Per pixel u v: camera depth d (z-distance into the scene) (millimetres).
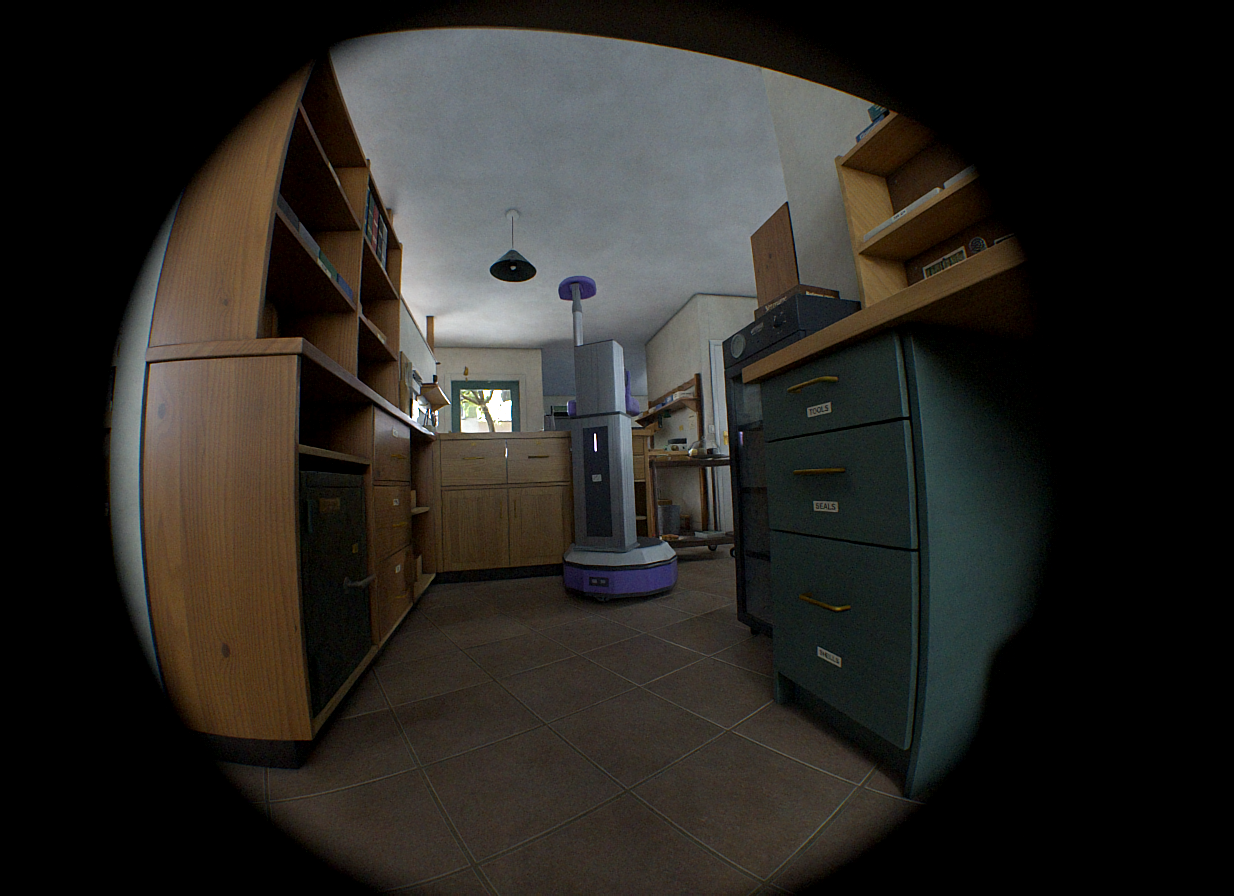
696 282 4266
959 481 635
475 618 1836
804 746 814
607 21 104
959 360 653
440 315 4825
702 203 2970
